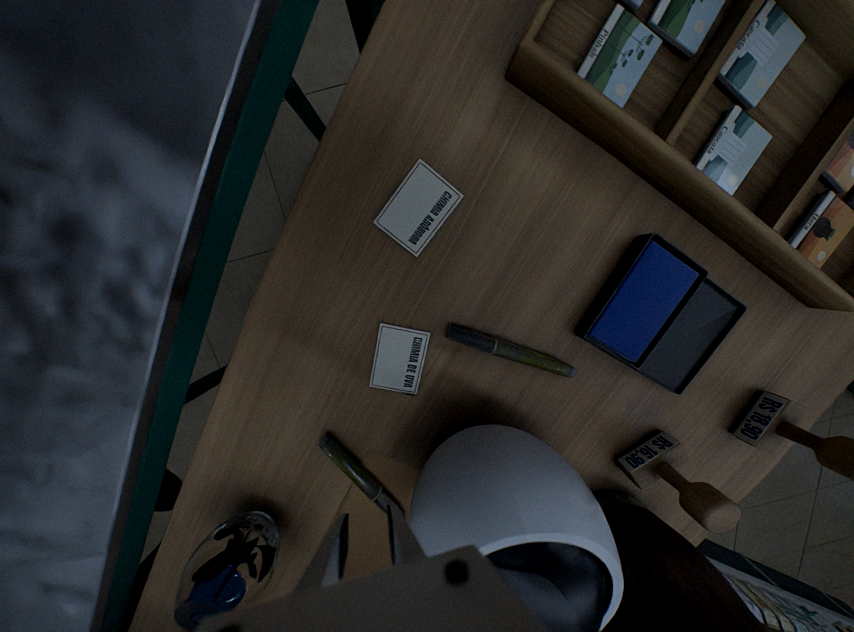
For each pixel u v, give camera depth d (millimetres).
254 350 209
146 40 138
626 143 167
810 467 1382
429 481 159
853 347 227
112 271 166
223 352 1117
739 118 166
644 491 255
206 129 150
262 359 211
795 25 154
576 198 190
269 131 192
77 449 196
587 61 157
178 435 1204
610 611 129
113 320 174
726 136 168
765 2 152
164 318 177
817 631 1096
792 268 185
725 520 171
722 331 213
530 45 142
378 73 168
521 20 164
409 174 181
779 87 169
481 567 52
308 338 208
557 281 204
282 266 195
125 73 141
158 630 282
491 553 119
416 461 237
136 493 230
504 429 181
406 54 166
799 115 174
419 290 202
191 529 249
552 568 112
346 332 208
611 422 235
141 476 227
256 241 1019
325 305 202
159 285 169
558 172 186
